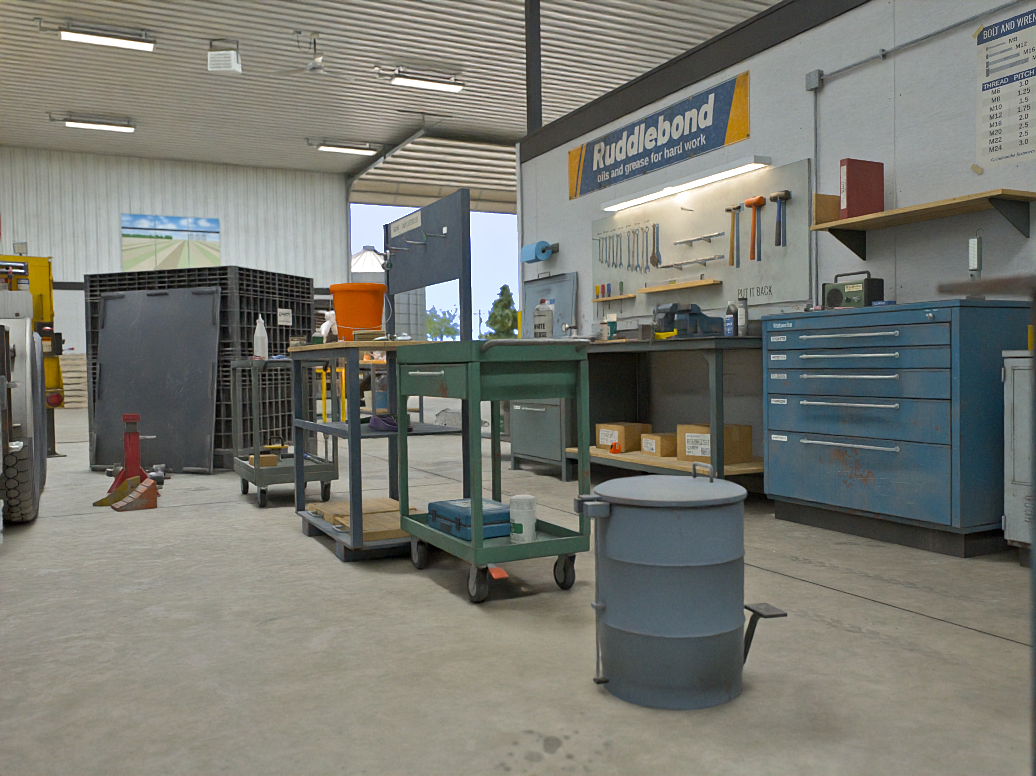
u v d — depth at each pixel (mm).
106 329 6836
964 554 3355
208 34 12518
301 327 7501
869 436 3675
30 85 14665
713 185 5402
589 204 6702
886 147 4250
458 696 2052
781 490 4146
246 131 17651
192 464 6480
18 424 4007
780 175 4856
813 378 3945
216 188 20269
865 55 4346
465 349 2765
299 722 1919
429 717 1933
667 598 1939
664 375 5908
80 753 1782
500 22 12315
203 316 6555
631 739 1803
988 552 3419
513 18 12157
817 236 4637
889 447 3586
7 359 3891
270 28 12391
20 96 15238
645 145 6016
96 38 12098
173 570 3388
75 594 3051
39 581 3249
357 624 2638
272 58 13588
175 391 6581
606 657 2060
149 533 4161
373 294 3951
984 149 3792
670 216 5759
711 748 1754
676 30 12735
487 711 1961
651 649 1955
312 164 20748
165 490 5628
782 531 3941
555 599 2877
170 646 2460
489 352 2753
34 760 1754
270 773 1680
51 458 7823
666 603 1940
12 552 3779
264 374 6937
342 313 3947
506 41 13051
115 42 12258
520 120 17317
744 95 5127
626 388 5971
